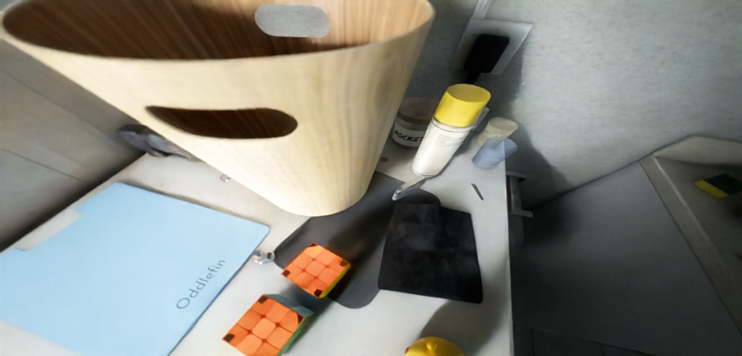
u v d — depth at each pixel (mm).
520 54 462
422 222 346
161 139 369
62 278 286
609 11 374
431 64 523
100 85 107
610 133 581
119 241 320
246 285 294
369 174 299
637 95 483
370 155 234
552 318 725
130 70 92
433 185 417
